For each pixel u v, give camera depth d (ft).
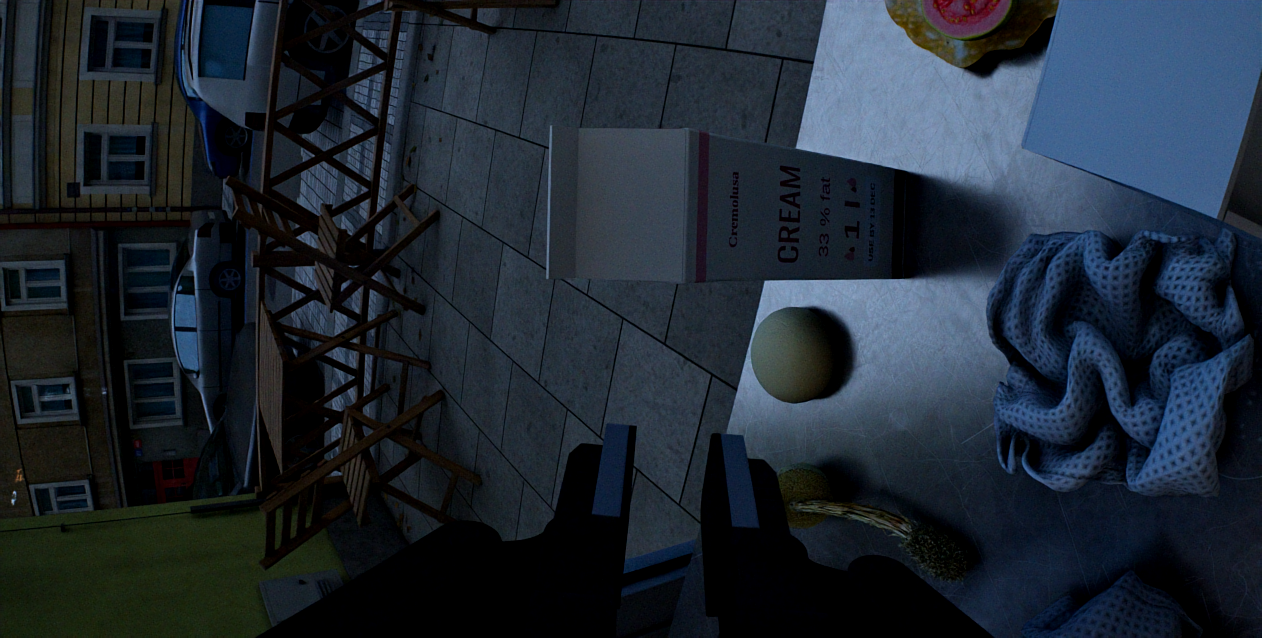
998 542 1.261
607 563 0.365
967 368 1.318
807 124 1.609
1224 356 0.815
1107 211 1.076
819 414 1.622
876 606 0.343
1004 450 1.215
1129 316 0.992
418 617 0.319
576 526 0.385
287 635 0.289
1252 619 0.858
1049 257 1.123
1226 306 0.852
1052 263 1.099
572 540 0.381
